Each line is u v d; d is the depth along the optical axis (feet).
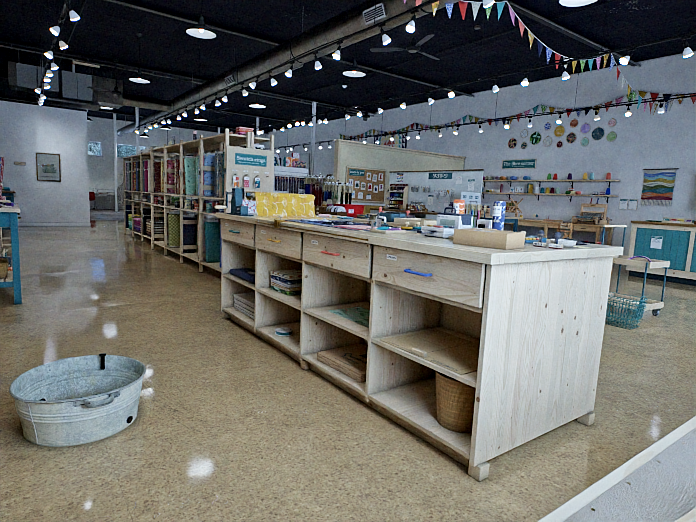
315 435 6.961
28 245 26.330
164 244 24.841
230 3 25.018
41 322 11.924
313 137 49.295
